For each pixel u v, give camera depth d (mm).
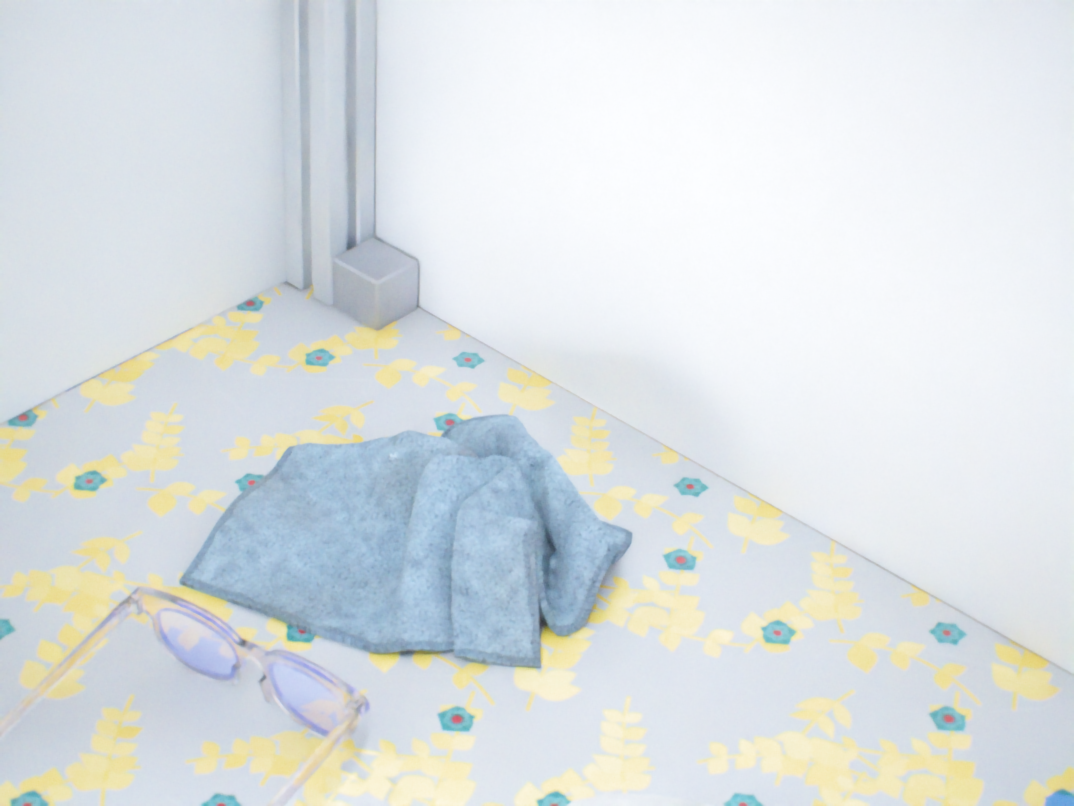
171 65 1203
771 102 1077
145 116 1204
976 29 976
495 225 1259
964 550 1114
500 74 1203
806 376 1139
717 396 1192
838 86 1044
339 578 1117
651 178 1156
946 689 1086
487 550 1081
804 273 1110
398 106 1274
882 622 1124
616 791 1017
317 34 1233
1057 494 1056
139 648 1079
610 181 1179
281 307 1334
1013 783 1034
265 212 1315
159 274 1268
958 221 1028
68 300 1221
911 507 1127
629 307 1211
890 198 1051
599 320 1232
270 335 1309
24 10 1107
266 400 1255
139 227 1239
